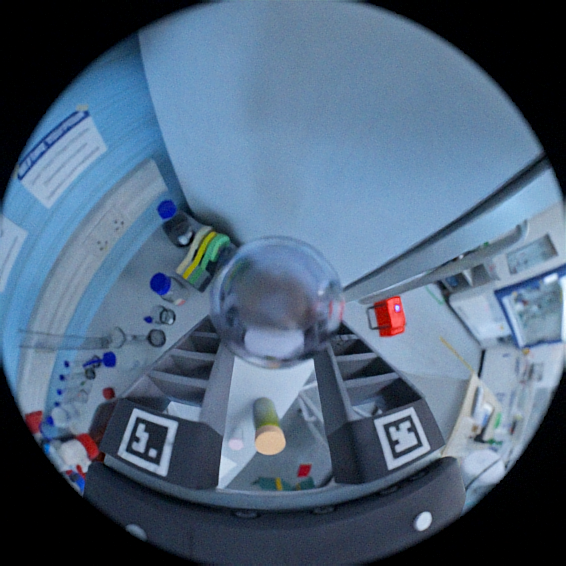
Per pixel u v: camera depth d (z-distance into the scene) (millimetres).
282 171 247
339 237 309
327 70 85
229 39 64
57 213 152
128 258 467
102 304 408
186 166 352
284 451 1060
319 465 1040
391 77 64
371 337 1489
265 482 865
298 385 462
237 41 67
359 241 287
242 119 184
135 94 144
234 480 880
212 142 248
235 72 112
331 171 204
